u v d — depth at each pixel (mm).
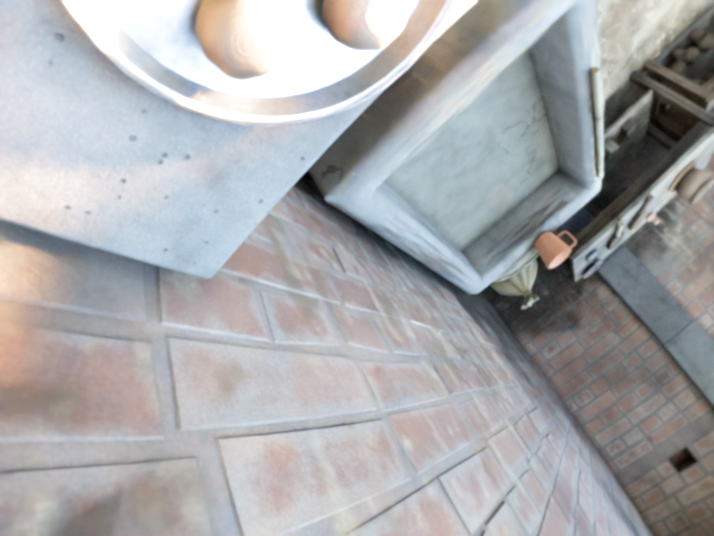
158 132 179
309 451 269
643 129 1823
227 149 207
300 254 533
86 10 110
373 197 722
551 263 1293
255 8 125
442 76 587
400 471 338
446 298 1199
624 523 1024
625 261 1864
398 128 626
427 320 815
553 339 2071
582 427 1829
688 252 1699
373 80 196
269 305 374
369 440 338
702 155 1471
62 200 177
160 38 142
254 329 326
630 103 1862
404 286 876
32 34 117
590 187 1185
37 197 168
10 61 119
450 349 798
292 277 456
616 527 885
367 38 155
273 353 322
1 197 156
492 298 2372
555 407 1513
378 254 884
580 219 2087
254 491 208
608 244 1676
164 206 215
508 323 2262
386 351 521
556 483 712
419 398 493
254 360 296
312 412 306
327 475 264
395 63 192
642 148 1981
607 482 1312
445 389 602
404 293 831
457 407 585
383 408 403
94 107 152
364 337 497
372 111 668
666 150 1884
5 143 140
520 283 1994
